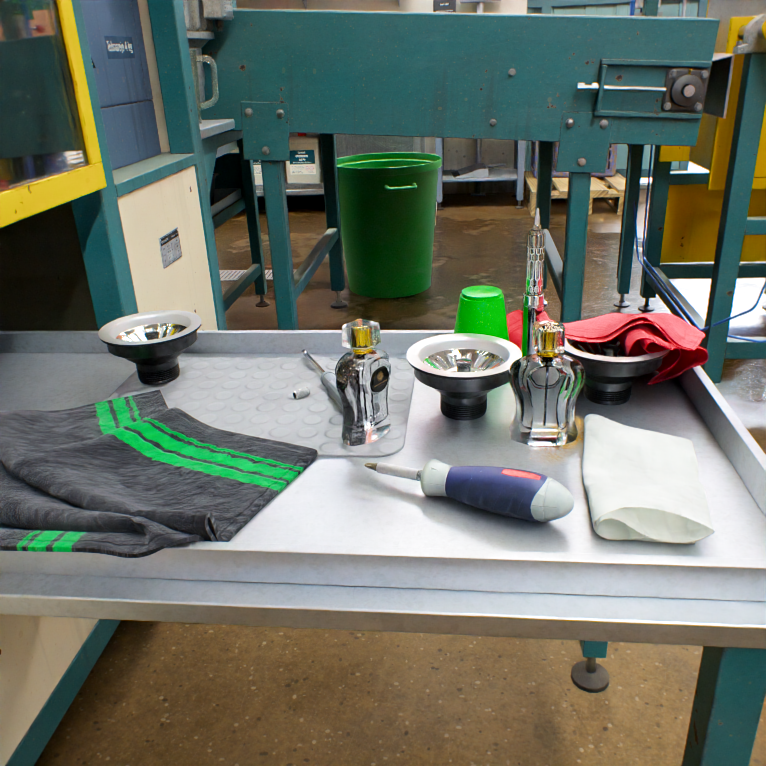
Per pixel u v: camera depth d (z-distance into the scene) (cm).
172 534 54.8
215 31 175.8
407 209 284.0
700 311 269.9
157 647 126.5
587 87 169.6
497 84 173.9
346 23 172.0
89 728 111.7
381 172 274.7
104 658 124.7
